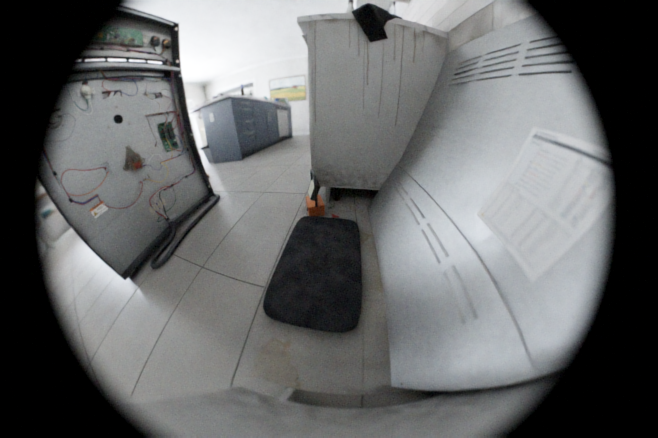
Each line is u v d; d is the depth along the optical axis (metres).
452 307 0.165
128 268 0.264
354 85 0.433
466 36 0.147
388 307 0.318
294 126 4.302
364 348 0.244
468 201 0.218
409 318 0.240
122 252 0.254
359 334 0.275
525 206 0.097
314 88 0.455
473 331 0.108
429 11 0.207
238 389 0.098
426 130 0.408
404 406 0.083
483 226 0.172
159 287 0.293
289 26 1.484
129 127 0.237
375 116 0.497
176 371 0.119
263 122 2.080
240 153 1.662
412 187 0.426
